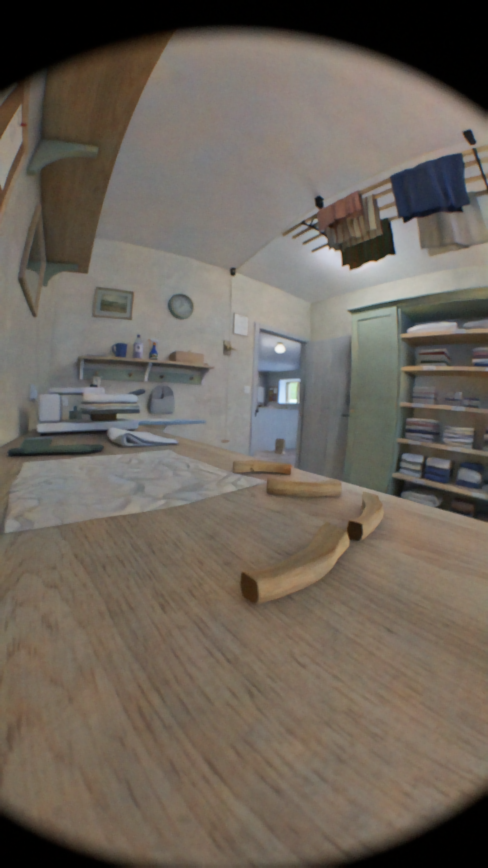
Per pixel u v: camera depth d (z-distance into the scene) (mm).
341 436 3139
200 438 2861
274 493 338
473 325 1509
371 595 135
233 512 273
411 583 141
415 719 54
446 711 52
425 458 2202
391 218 1108
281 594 136
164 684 80
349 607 127
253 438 3240
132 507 267
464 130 400
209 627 115
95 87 212
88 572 149
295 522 250
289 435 6920
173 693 76
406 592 133
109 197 1335
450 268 1758
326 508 288
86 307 1976
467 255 1458
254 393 3139
